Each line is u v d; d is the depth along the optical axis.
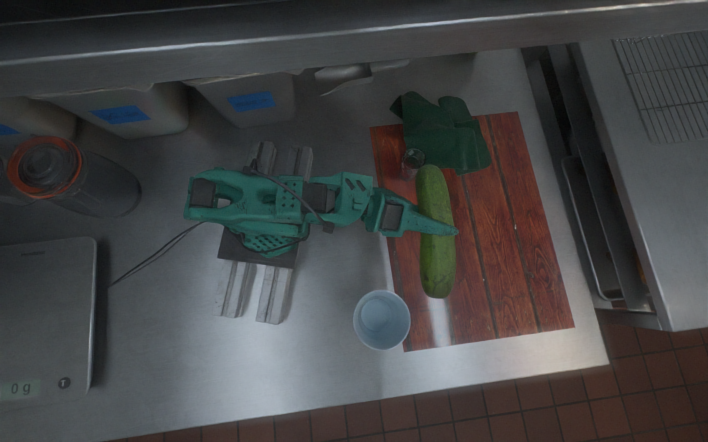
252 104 0.557
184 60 0.165
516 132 0.656
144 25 0.159
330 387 0.544
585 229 0.713
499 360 0.560
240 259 0.542
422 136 0.610
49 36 0.156
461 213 0.615
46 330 0.525
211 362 0.548
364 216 0.383
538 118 0.668
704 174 0.550
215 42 0.158
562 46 0.716
